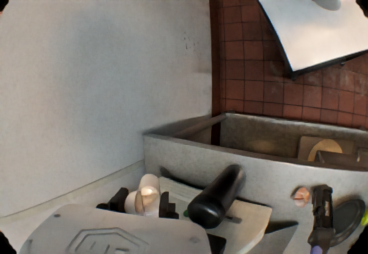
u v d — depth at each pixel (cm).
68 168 48.5
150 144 65.0
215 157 51.0
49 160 42.5
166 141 60.3
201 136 122.3
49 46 37.9
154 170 66.7
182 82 96.6
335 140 79.2
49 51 38.3
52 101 42.4
